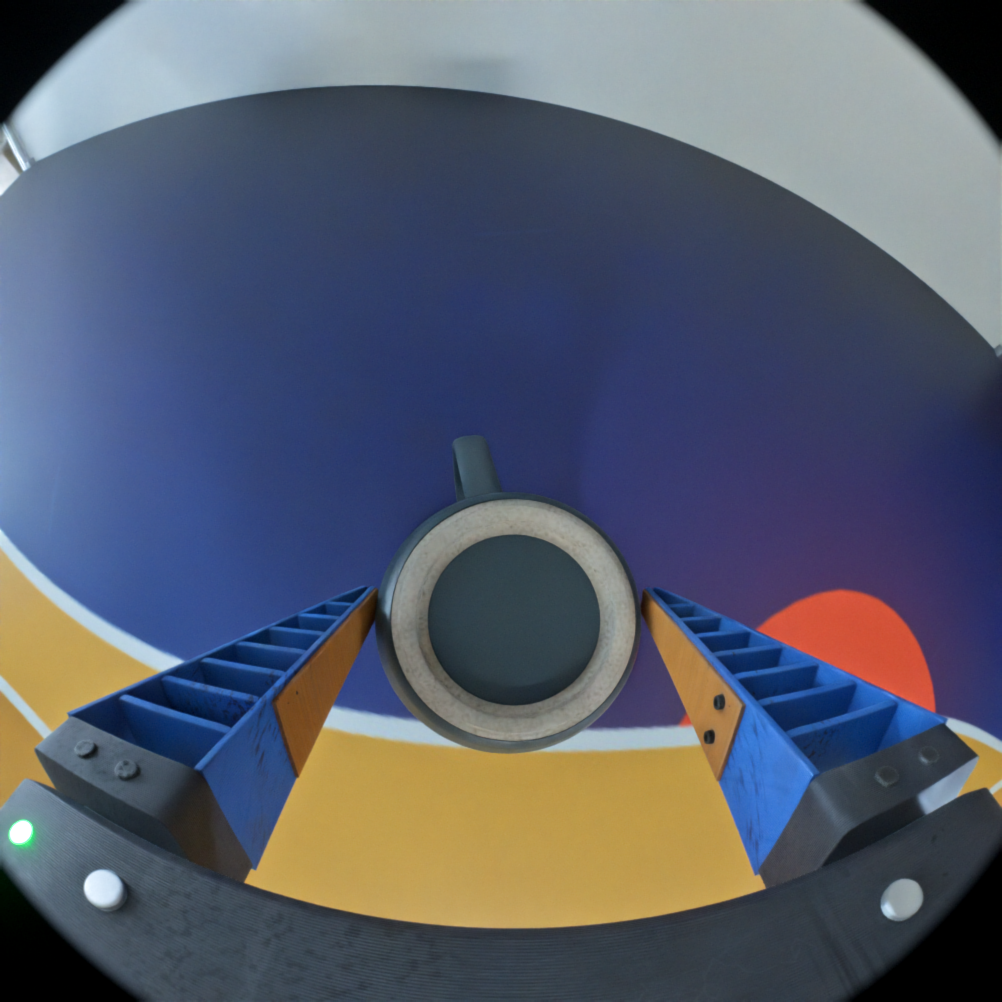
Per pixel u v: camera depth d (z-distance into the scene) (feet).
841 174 1.057
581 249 0.938
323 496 0.703
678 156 1.186
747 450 0.804
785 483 0.790
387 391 0.772
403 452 0.738
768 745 0.199
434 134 1.087
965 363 1.102
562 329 0.850
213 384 0.751
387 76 1.197
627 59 0.986
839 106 0.803
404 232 0.912
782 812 0.167
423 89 1.226
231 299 0.820
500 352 0.818
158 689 0.238
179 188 0.970
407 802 0.563
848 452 0.838
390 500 0.711
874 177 0.981
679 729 0.629
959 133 0.547
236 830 0.174
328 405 0.755
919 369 1.002
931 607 0.734
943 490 0.853
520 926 0.498
